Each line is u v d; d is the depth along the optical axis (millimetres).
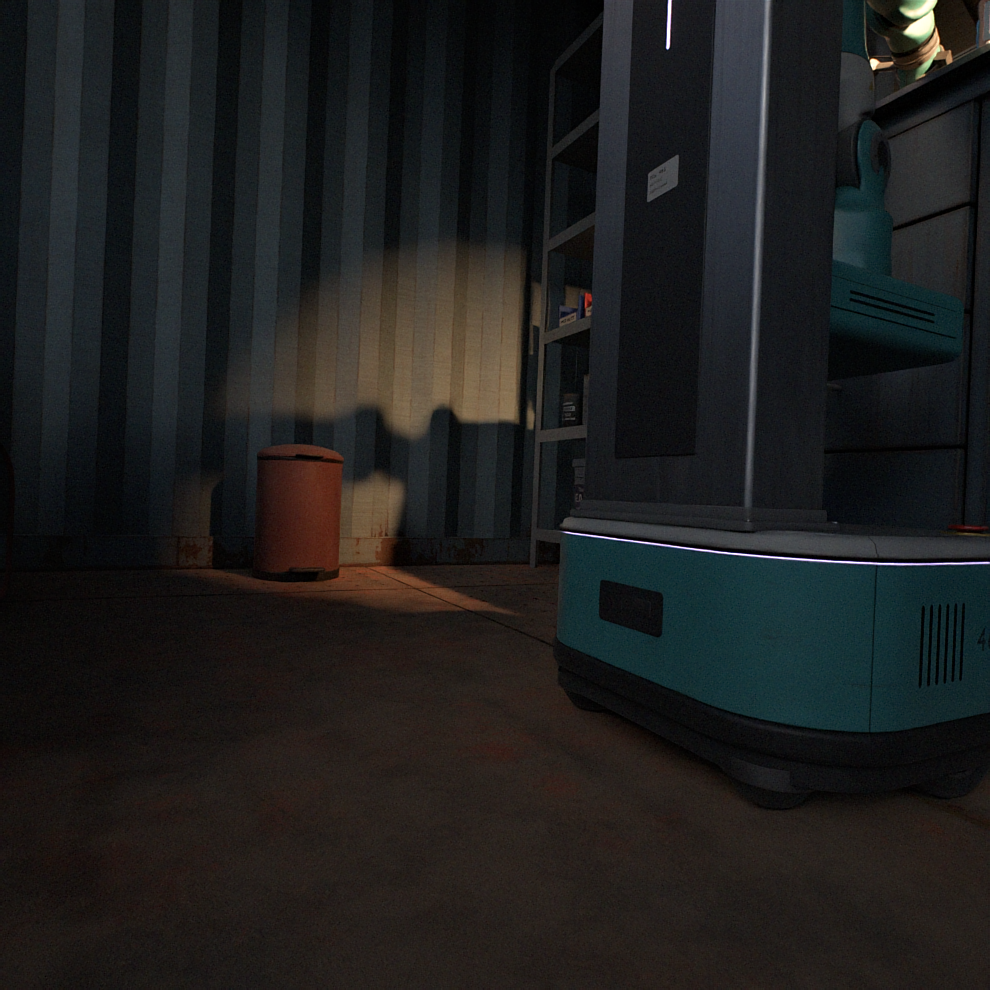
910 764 535
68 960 352
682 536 600
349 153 2179
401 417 2292
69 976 340
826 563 511
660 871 460
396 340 2277
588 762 644
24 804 516
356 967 355
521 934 388
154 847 463
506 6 2429
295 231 2075
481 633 1220
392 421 2276
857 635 508
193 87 1929
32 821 491
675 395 641
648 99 695
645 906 419
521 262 2466
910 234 957
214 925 384
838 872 468
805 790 526
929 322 713
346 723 724
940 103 932
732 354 581
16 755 605
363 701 802
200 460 1959
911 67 983
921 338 710
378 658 1008
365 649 1061
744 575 540
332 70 2154
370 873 443
